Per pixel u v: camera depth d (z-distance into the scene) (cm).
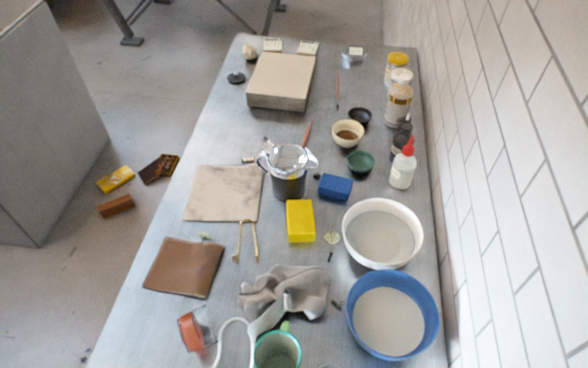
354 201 110.8
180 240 101.4
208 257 96.7
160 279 94.3
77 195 224.1
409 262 98.6
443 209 101.9
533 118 59.4
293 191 106.3
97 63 307.9
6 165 176.0
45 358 167.7
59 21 348.7
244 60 155.0
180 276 94.0
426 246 101.7
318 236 103.3
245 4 372.6
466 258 81.5
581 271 44.6
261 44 162.6
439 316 82.1
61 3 370.0
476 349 71.6
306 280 90.2
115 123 263.4
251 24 348.8
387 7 325.5
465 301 79.5
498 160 70.6
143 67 305.1
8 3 190.8
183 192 112.2
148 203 221.0
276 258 99.0
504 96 70.9
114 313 89.5
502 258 64.9
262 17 357.0
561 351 46.7
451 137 101.5
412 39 180.2
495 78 76.0
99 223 212.0
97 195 224.2
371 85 145.5
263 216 107.2
